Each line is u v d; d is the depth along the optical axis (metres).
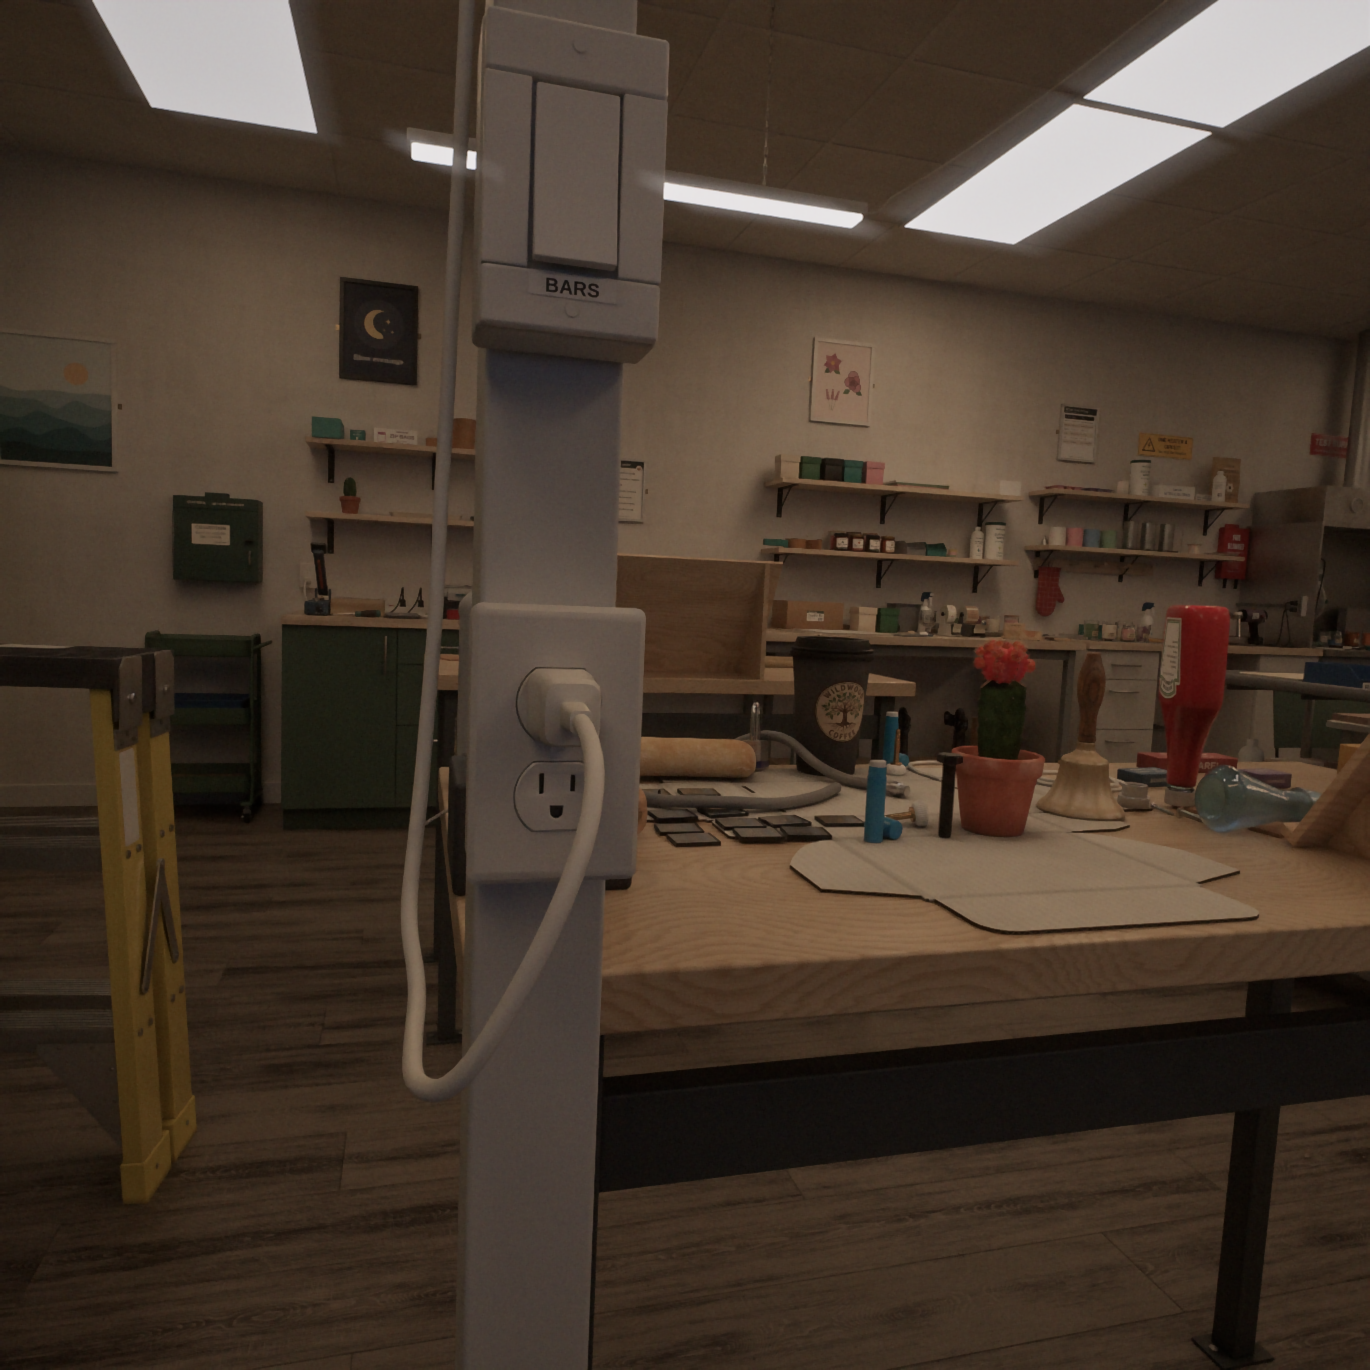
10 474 4.109
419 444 4.534
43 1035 1.595
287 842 3.868
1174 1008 2.626
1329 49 2.872
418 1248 1.554
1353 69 2.994
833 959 0.556
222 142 3.850
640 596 2.302
